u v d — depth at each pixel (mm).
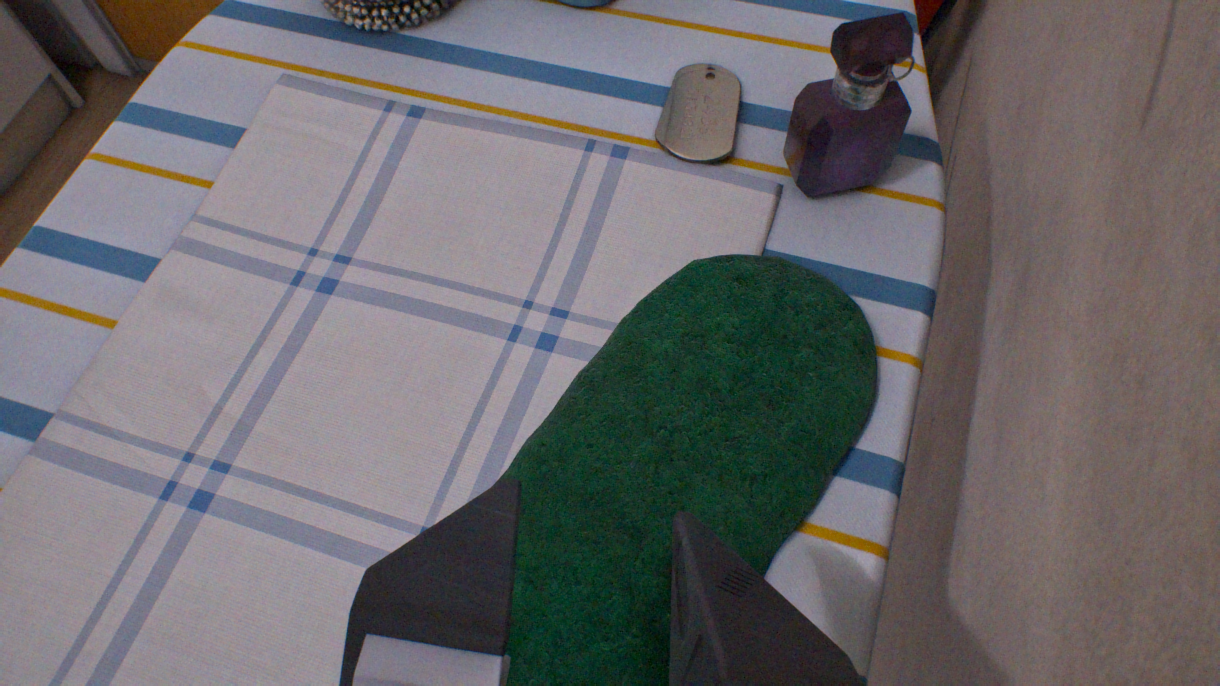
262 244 355
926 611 378
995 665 272
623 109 382
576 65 396
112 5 1485
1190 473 183
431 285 341
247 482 307
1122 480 215
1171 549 182
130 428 319
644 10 410
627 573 276
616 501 287
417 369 324
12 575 295
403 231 355
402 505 299
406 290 341
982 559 315
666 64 393
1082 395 257
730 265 328
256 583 289
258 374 327
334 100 390
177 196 374
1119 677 190
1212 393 182
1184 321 204
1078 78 358
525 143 371
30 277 359
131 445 315
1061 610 231
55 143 1554
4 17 1392
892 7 401
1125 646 191
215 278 348
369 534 295
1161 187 239
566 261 343
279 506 302
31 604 290
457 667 145
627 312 330
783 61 389
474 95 391
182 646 281
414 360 326
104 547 298
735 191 353
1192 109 232
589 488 289
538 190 359
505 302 335
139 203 374
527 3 418
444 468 305
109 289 353
